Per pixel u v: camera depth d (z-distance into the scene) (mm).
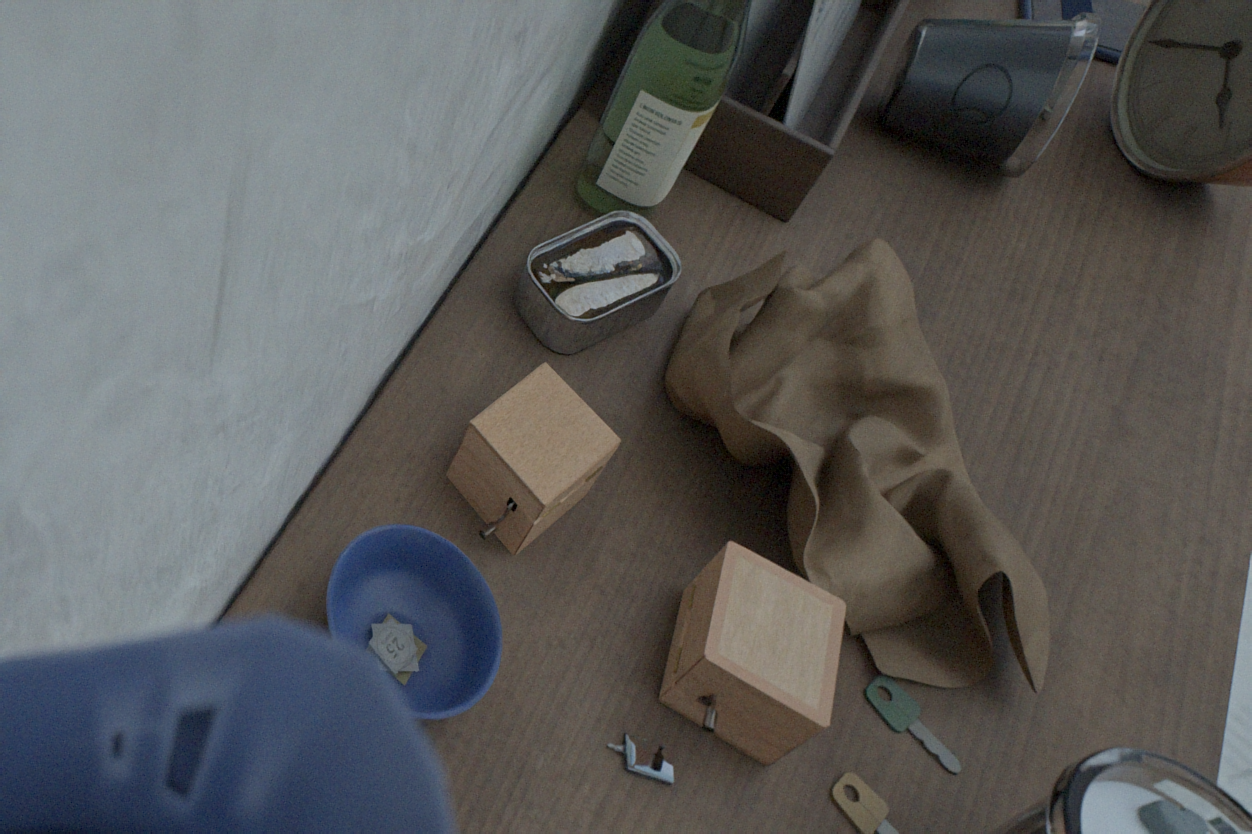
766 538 521
